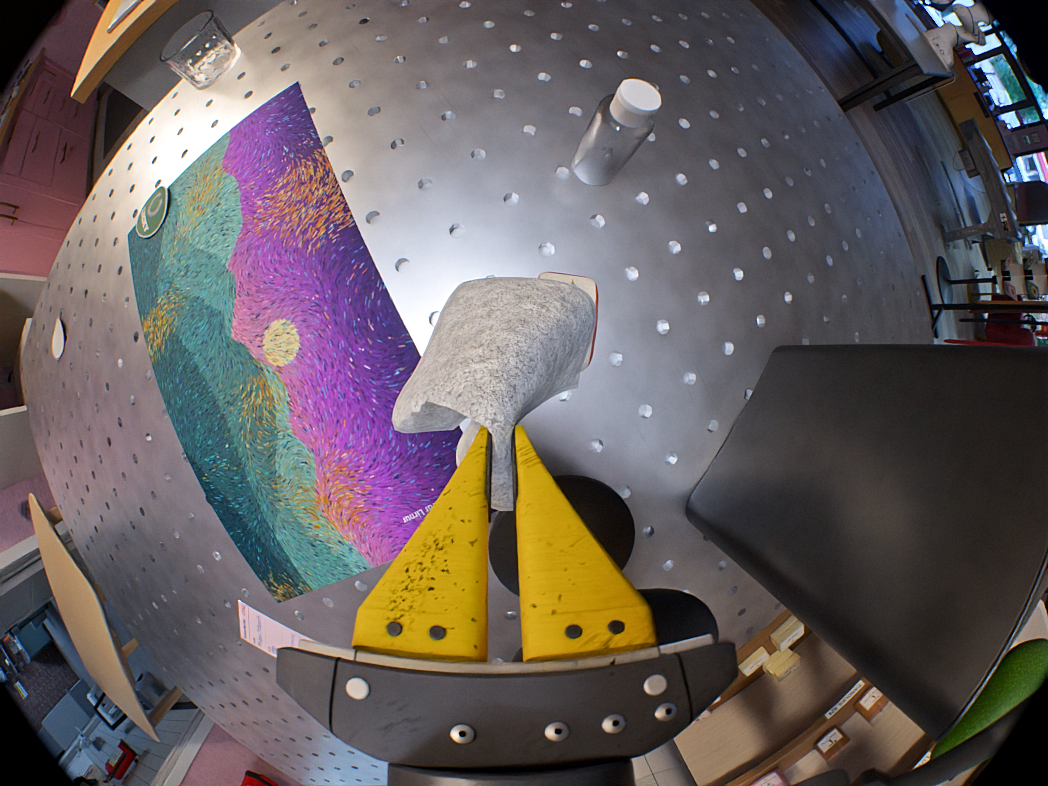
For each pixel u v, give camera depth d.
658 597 0.147
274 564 0.294
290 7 0.221
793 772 0.346
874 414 0.167
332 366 0.284
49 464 0.231
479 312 0.217
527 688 0.067
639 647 0.083
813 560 0.160
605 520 0.300
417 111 0.267
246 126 0.245
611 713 0.060
